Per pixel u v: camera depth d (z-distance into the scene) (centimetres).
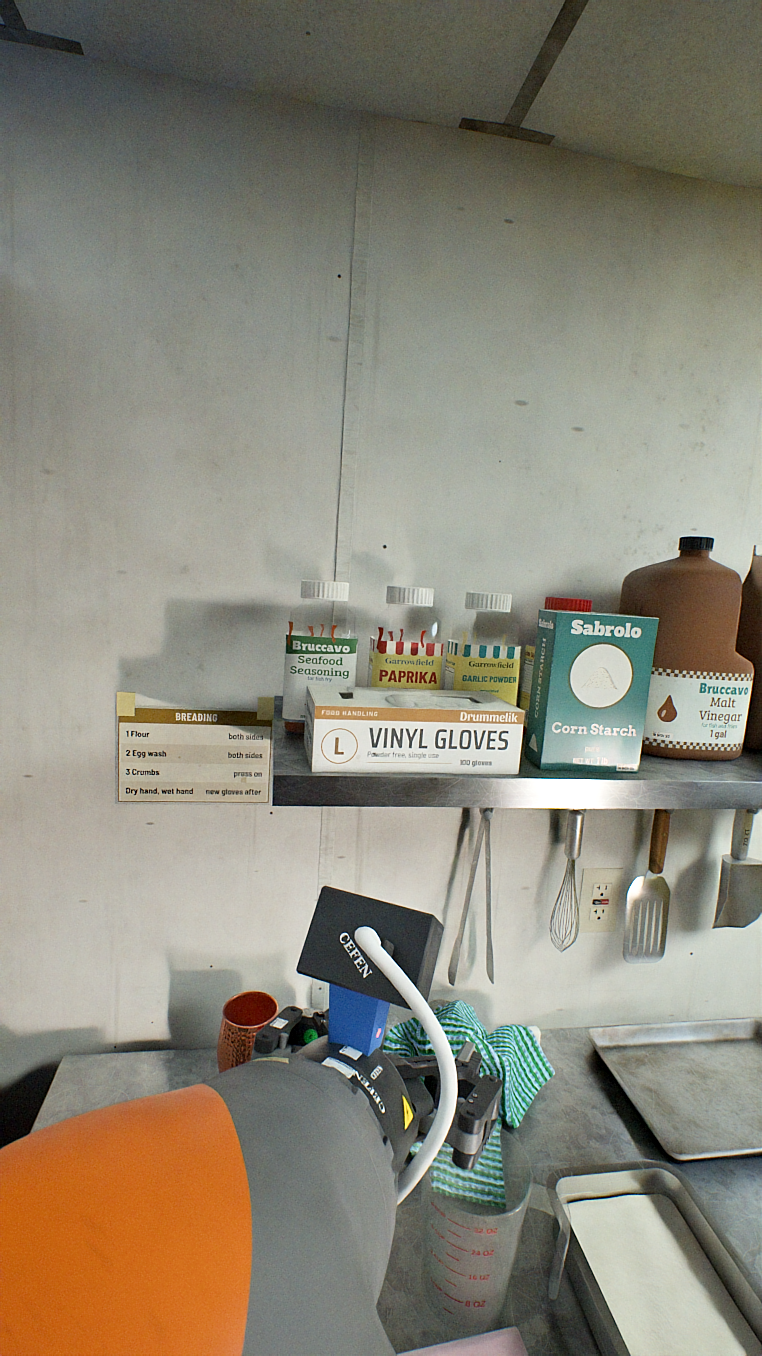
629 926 104.5
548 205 87.8
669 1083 96.1
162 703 90.1
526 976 107.0
